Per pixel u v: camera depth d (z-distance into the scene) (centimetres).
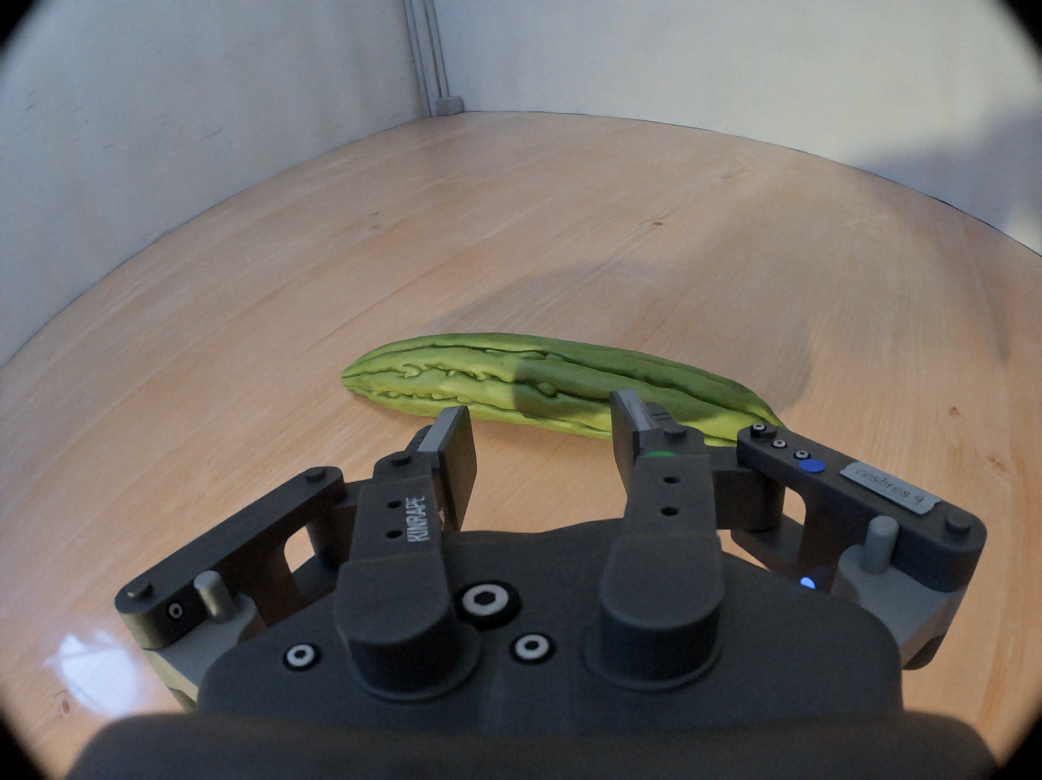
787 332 22.3
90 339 34.7
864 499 5.7
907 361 19.4
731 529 8.9
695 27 48.3
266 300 31.8
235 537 7.0
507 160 50.2
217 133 57.8
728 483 8.7
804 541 7.1
